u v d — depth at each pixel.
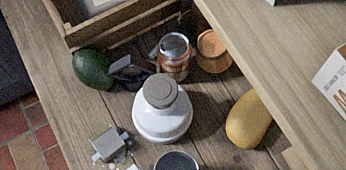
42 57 0.854
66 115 0.799
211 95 0.809
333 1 0.396
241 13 0.392
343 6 0.393
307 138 0.339
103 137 0.747
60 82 0.829
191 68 0.835
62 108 0.805
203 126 0.783
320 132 0.341
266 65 0.368
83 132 0.783
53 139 1.690
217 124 0.784
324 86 0.346
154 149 0.766
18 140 1.692
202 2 0.400
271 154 0.757
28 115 1.737
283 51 0.374
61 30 0.729
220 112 0.794
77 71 0.764
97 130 0.784
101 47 0.820
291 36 0.380
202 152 0.762
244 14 0.392
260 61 0.370
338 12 0.390
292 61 0.370
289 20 0.388
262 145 0.765
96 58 0.762
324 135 0.340
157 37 0.868
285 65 0.368
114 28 0.799
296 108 0.351
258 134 0.727
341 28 0.383
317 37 0.379
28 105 1.757
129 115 0.796
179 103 0.721
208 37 0.767
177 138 0.756
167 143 0.763
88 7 0.811
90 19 0.737
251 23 0.387
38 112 1.742
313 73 0.364
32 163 1.650
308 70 0.365
